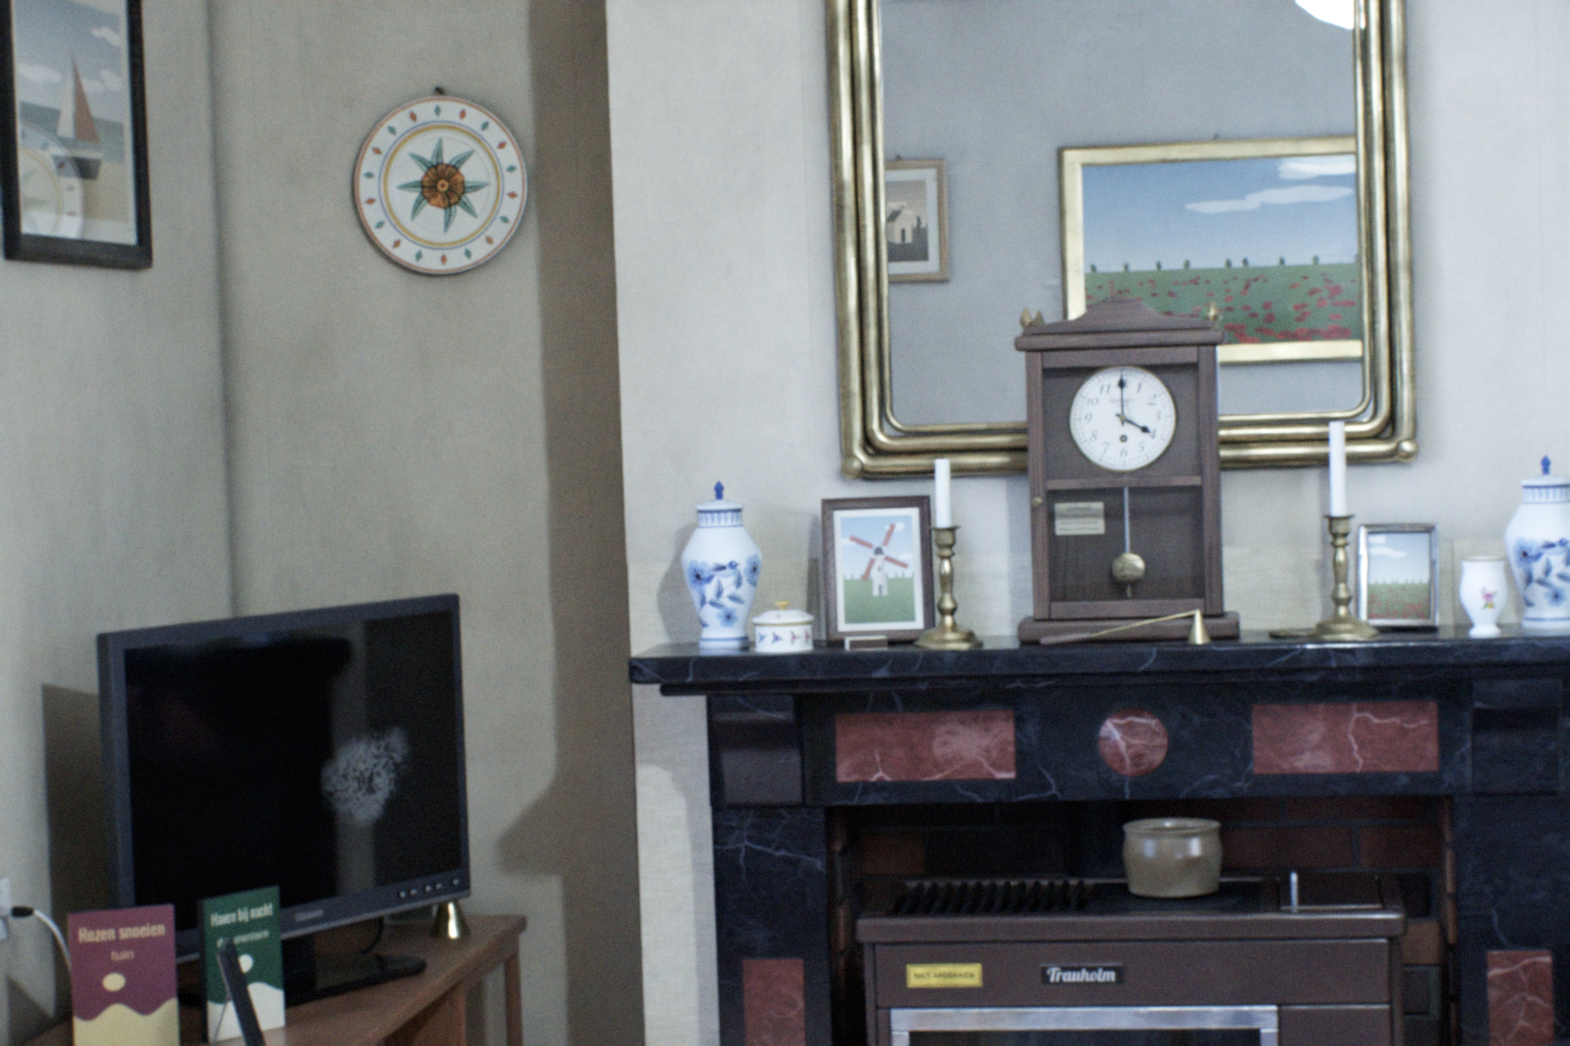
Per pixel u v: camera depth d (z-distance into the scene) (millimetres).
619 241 4996
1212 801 5174
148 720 4533
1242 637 4738
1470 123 4815
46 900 4617
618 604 5409
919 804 5238
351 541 5466
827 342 4959
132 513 5015
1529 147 4805
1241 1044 4730
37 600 4616
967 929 4513
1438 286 4832
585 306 5394
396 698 4970
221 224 5471
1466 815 4764
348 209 5441
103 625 4875
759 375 4976
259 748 4718
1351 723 4767
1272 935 4458
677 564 5007
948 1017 4527
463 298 5421
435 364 5433
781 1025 4912
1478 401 4832
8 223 4524
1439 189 4825
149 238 5064
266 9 5444
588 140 5380
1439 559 4786
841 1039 4997
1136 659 4659
